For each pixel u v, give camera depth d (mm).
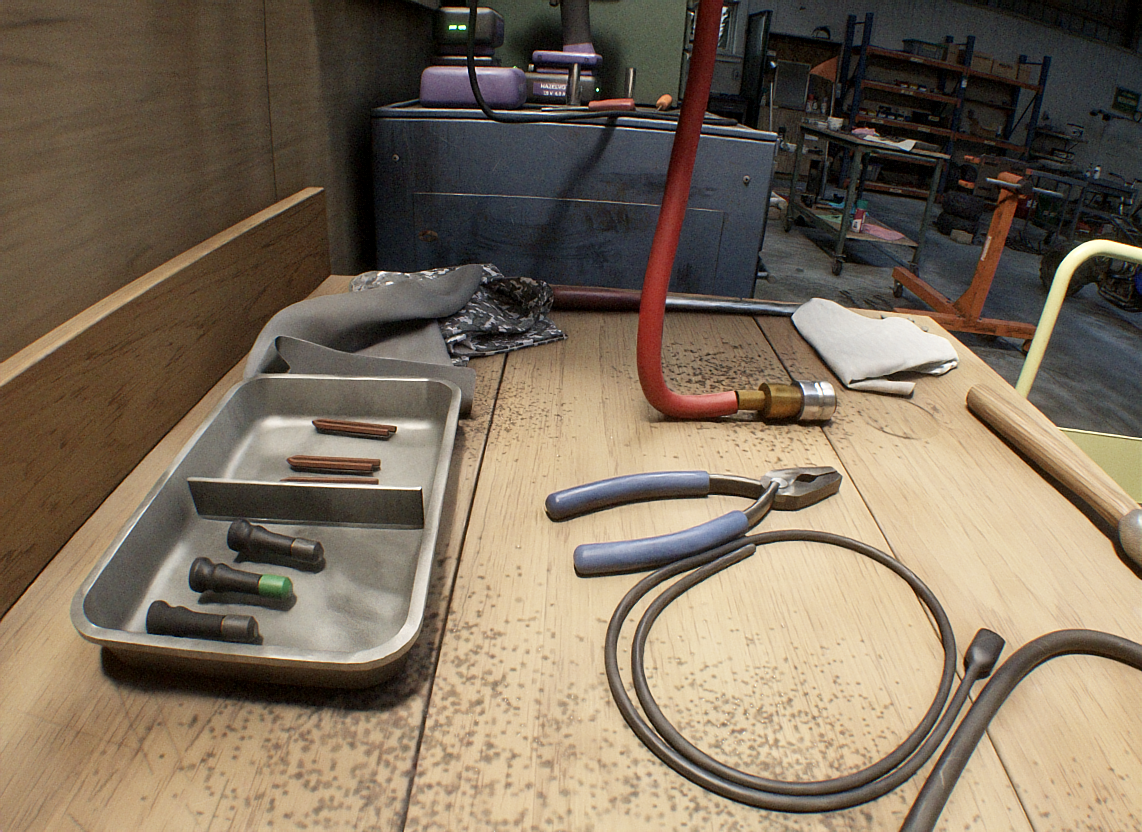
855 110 6468
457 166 699
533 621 258
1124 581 283
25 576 236
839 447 392
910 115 6963
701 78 360
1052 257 3803
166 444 348
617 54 981
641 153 690
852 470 370
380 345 444
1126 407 2341
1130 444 982
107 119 292
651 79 1000
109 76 286
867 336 533
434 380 374
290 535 289
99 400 291
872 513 335
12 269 240
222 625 224
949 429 422
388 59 789
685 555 290
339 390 372
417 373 378
